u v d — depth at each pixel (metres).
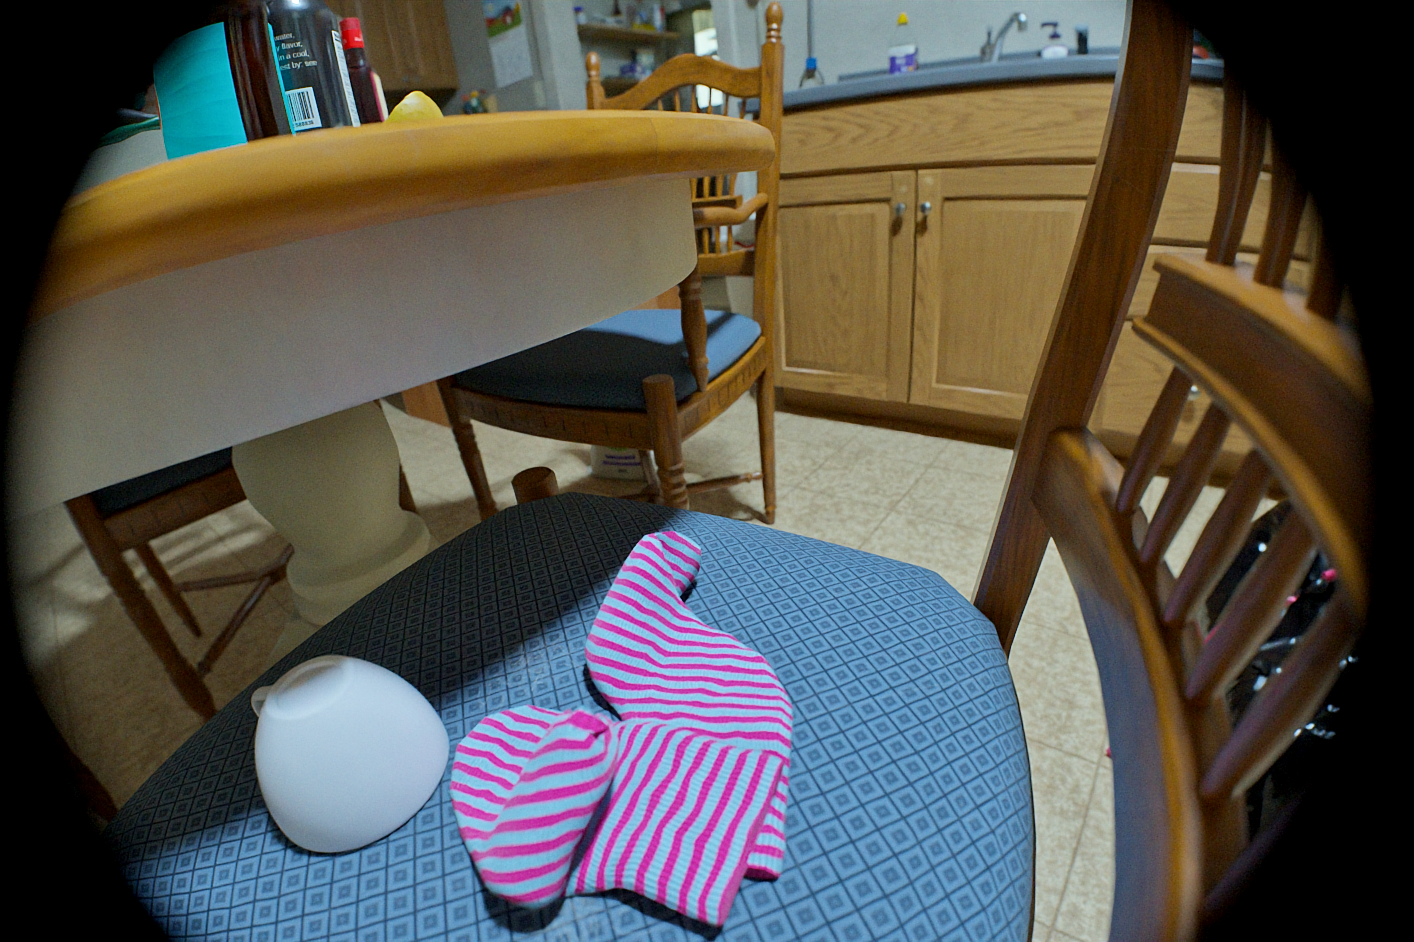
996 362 1.425
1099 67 1.014
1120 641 0.195
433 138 0.195
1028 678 0.878
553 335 0.343
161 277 0.210
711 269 1.161
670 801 0.228
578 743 0.214
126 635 1.224
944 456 1.551
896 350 1.572
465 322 0.299
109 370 0.210
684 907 0.199
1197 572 0.166
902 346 1.557
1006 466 1.466
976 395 1.491
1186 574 0.169
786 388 1.973
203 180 0.156
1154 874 0.121
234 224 0.165
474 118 0.209
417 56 2.765
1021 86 1.131
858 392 1.697
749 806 0.224
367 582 0.675
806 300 1.671
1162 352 0.198
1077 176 1.143
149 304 0.210
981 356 1.442
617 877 0.210
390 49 2.653
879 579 0.368
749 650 0.311
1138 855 0.135
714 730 0.268
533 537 0.458
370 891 0.221
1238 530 0.154
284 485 0.598
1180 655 0.167
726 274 1.142
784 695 0.285
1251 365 0.146
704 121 0.306
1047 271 1.264
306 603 0.687
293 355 0.249
